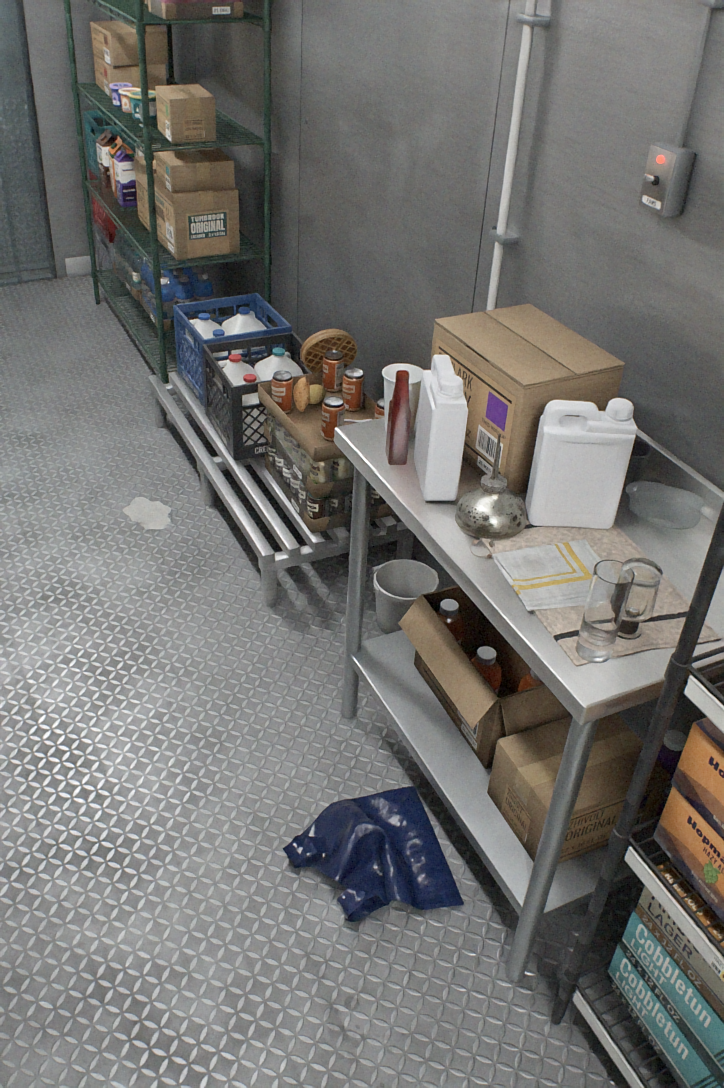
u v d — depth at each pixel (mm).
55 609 2843
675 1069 1645
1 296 4708
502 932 2062
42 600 2873
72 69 4036
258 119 3547
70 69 4401
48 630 2767
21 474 3422
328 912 2082
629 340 1981
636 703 1478
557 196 2085
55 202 4709
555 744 1965
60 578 2961
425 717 2240
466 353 1869
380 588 2733
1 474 3416
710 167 1682
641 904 1620
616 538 1770
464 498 1781
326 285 3320
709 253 1731
